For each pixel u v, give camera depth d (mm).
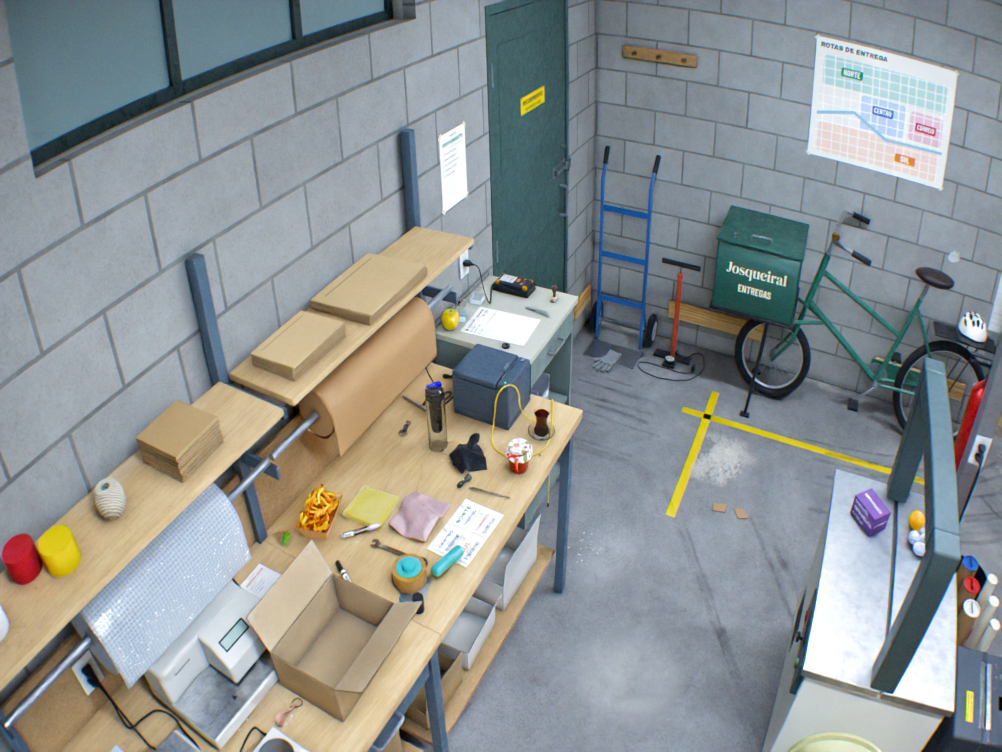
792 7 3441
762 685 2660
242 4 1911
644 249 4642
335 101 2220
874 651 1824
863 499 2243
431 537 2256
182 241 1789
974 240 3353
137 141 1581
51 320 1460
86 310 1550
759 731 2487
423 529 2246
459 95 2895
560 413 2726
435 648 1942
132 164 1584
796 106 3687
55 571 1354
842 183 3720
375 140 2458
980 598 2210
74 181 1441
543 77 3604
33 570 1346
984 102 3000
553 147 3907
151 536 1485
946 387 1968
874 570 2076
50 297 1446
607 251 4534
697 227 4370
